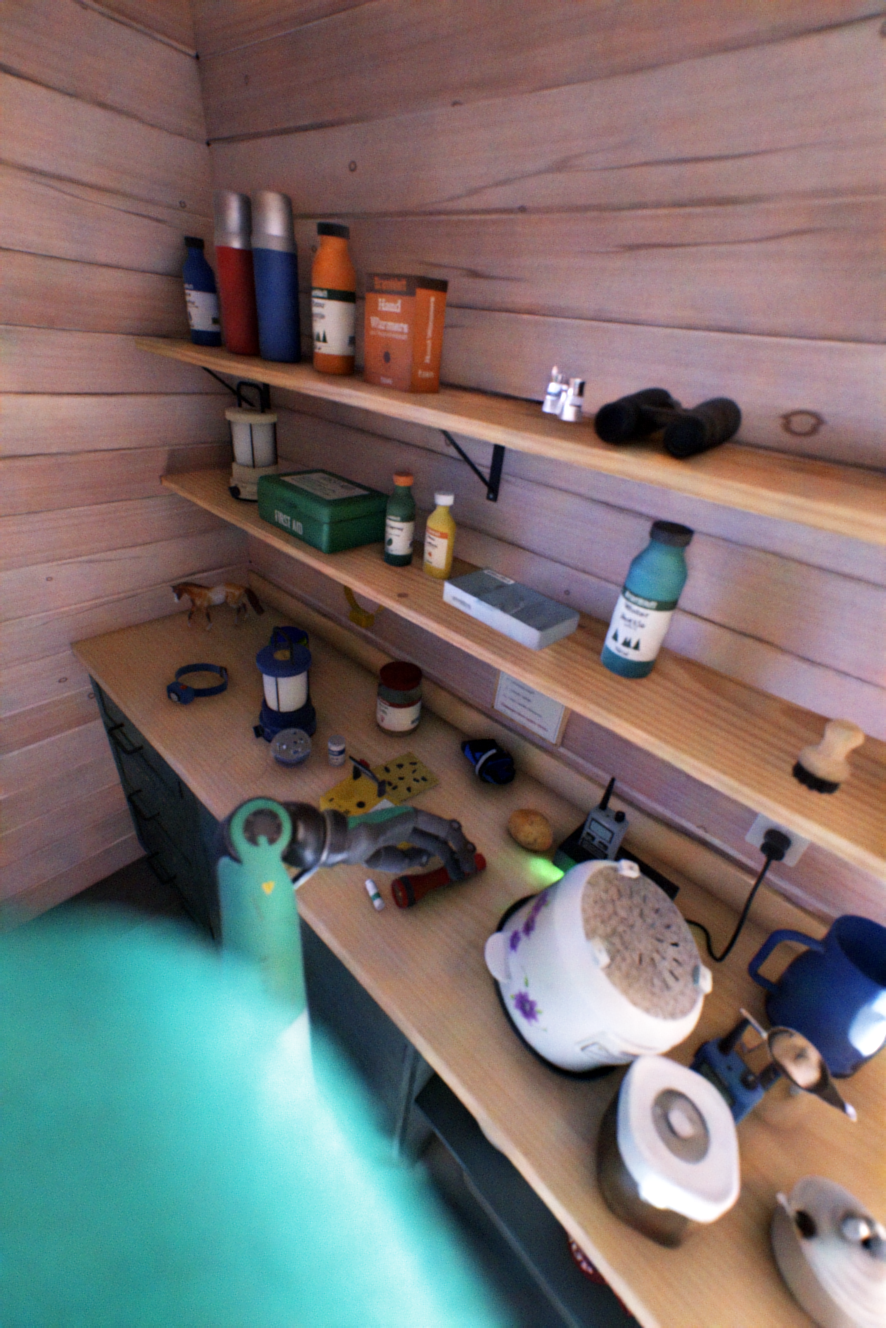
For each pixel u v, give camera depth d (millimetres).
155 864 1688
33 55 936
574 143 689
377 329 816
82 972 65
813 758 577
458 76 759
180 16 1047
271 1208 51
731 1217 582
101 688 1385
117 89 1021
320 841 585
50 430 1145
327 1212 52
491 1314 99
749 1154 626
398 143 851
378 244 939
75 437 1182
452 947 786
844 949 719
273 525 1101
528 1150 605
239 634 1457
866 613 647
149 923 1635
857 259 556
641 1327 733
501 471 932
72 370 1131
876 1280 489
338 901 830
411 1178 112
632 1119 523
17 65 928
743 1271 552
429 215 865
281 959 510
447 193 824
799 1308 539
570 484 848
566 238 731
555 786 1067
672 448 560
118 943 70
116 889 1717
